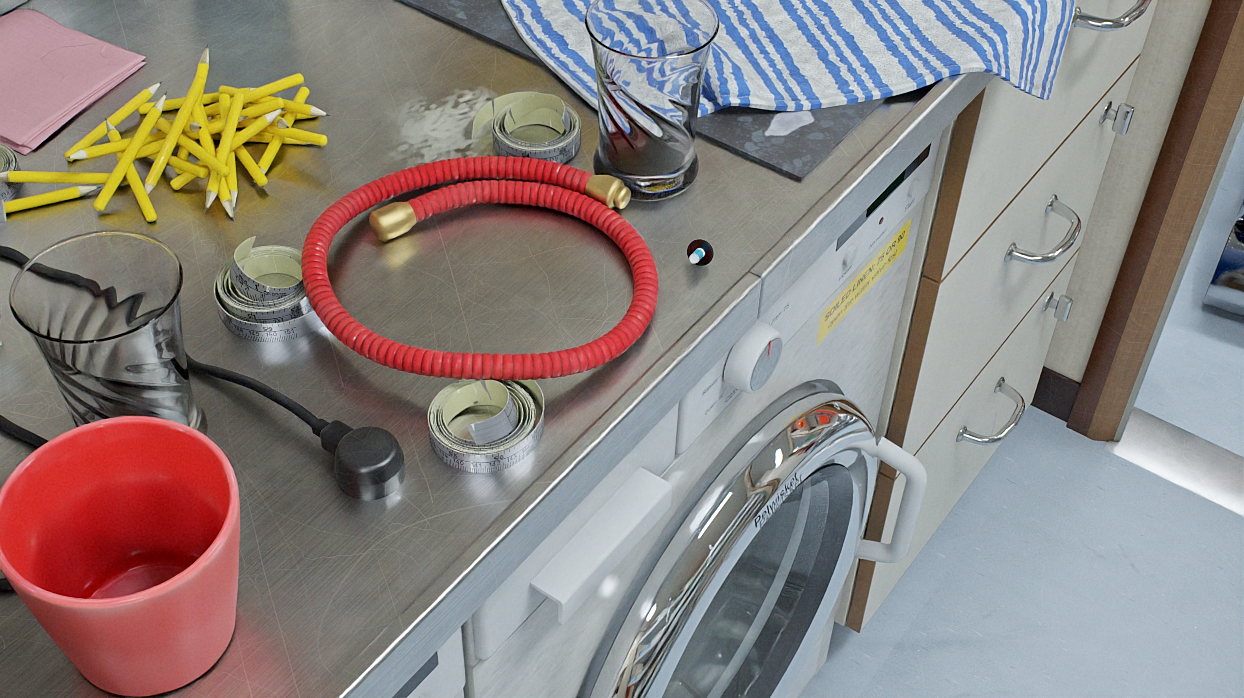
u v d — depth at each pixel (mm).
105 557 758
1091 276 1962
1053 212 1639
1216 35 1662
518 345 899
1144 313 1932
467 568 770
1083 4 1368
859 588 1718
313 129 1039
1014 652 1855
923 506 1752
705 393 1076
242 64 1090
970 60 1087
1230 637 1879
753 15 1137
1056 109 1454
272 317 896
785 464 1188
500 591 935
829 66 1094
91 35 1110
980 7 1146
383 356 853
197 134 991
